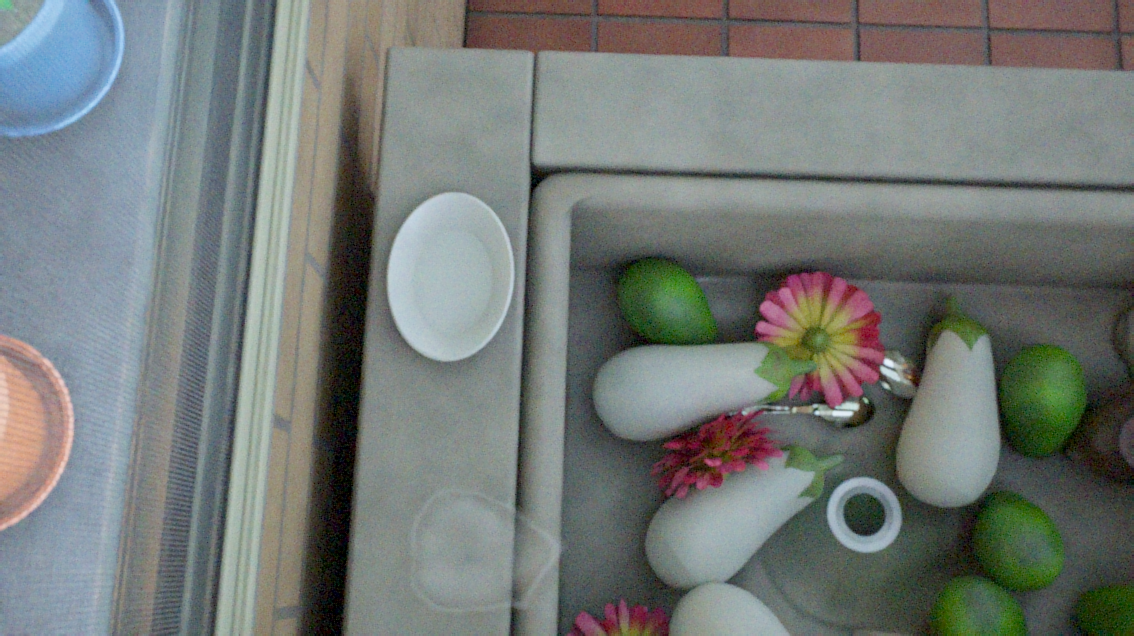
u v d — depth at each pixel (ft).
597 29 5.515
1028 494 2.962
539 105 2.602
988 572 2.745
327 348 2.570
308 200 2.330
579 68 2.622
